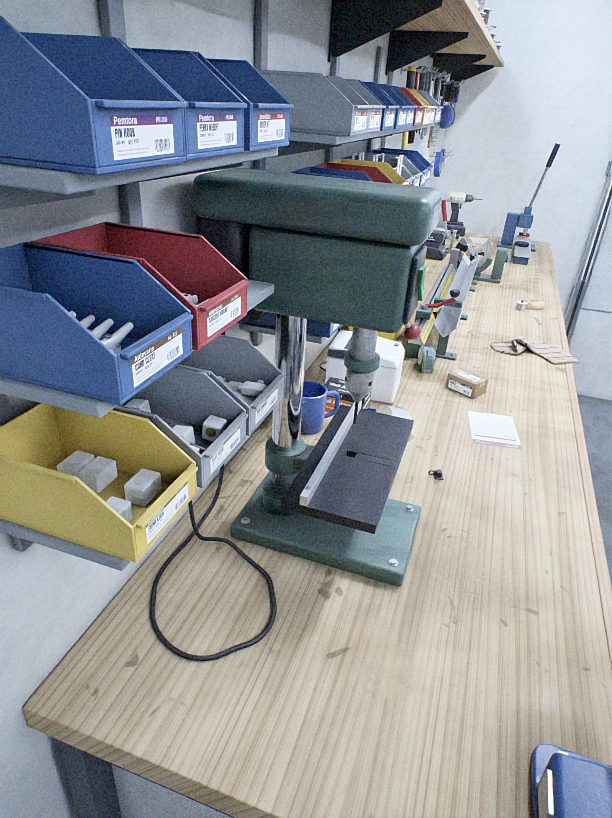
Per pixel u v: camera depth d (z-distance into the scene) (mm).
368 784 607
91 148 321
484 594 850
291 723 660
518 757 641
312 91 788
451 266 2245
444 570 889
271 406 717
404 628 787
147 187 682
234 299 543
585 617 823
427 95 1604
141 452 562
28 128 329
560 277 3247
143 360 418
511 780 619
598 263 3138
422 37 1587
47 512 488
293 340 798
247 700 681
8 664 626
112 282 481
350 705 683
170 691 686
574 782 553
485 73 2930
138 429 549
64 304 510
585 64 2780
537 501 1059
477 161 3122
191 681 699
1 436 518
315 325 947
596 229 3014
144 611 788
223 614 790
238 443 640
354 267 689
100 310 499
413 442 1218
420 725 667
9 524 512
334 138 799
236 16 796
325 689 700
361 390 799
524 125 2975
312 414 1190
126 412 558
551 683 726
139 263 473
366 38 1143
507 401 1413
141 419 542
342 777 611
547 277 2483
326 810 583
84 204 586
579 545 959
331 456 845
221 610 796
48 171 331
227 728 651
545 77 2855
